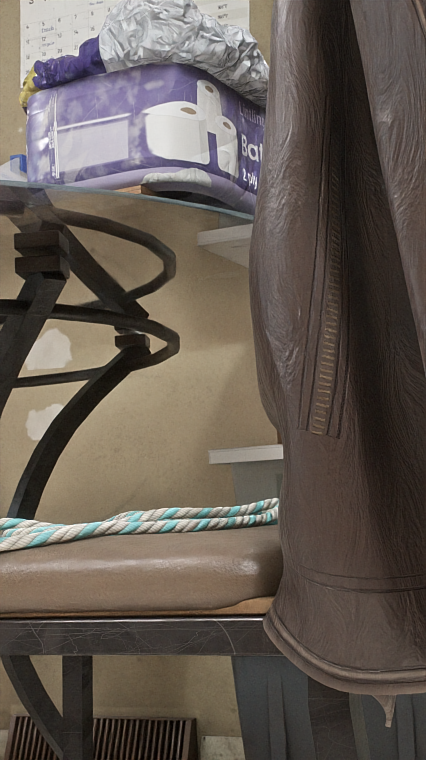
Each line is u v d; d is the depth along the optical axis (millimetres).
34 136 1009
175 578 615
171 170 955
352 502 536
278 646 579
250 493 2043
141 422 2141
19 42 2324
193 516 837
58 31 2288
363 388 551
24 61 2313
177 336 1310
